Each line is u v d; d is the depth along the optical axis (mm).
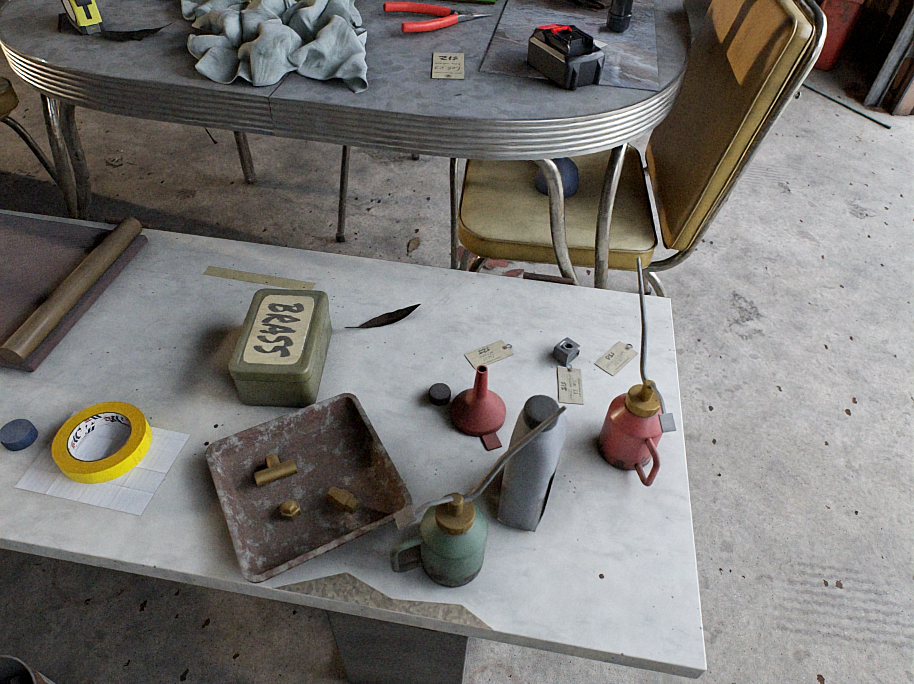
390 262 1145
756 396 1536
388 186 2119
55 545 760
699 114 1144
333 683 1073
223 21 975
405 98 919
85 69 954
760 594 1200
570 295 1097
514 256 1225
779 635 1149
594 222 1230
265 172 2157
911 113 2585
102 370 951
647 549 779
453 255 1761
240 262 1133
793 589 1208
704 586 1207
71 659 1087
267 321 921
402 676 1011
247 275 1108
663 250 1922
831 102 2651
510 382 957
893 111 2570
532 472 689
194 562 751
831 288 1823
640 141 2378
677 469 860
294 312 936
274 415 902
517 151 915
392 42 1058
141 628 1125
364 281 1107
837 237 1994
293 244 1890
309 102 902
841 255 1931
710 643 1136
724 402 1520
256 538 772
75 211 1297
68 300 994
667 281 1823
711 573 1225
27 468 832
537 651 1118
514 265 1853
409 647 906
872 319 1737
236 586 746
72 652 1095
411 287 1100
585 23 1136
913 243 1984
